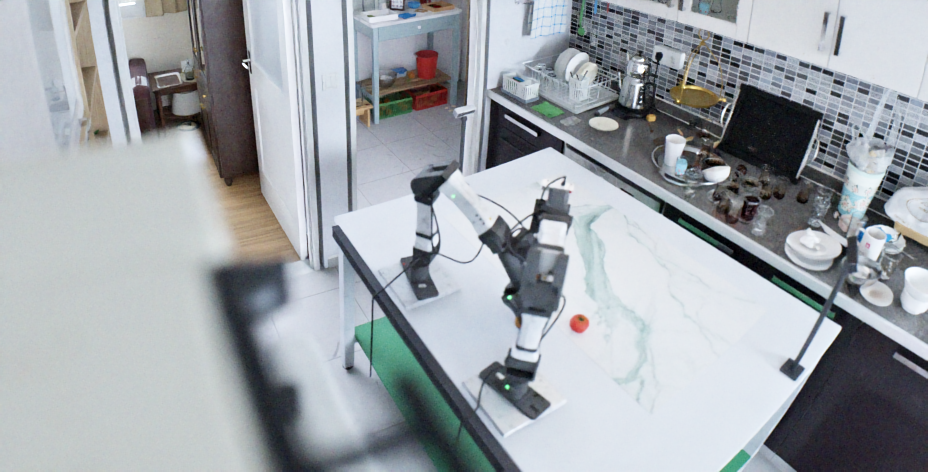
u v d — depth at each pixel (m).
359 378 2.053
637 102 2.304
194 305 0.145
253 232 3.190
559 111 2.494
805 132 1.550
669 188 1.739
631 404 0.953
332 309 2.499
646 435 0.857
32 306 0.142
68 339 0.130
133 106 2.324
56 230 0.182
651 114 2.280
